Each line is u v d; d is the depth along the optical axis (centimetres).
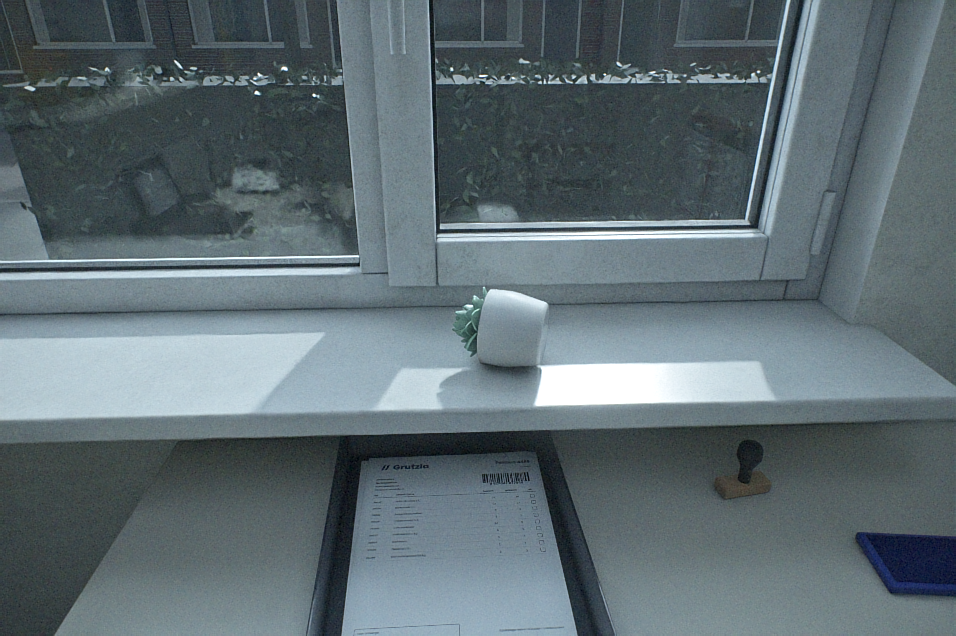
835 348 73.6
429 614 57.7
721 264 80.6
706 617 58.0
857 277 77.8
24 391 65.4
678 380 67.2
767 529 67.9
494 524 67.8
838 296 81.7
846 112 73.0
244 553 65.0
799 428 84.6
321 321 80.3
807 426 85.0
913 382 66.7
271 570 63.0
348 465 76.9
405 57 68.3
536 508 70.0
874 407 64.1
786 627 57.1
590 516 69.7
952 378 83.7
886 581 60.9
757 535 67.2
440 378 67.6
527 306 65.6
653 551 65.2
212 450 80.4
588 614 57.7
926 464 77.7
